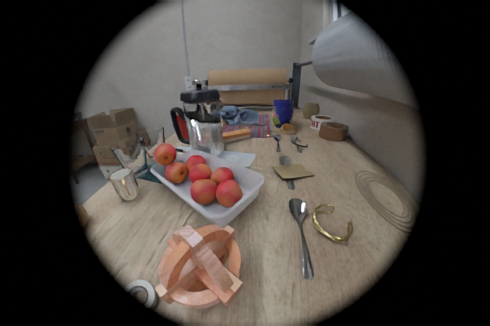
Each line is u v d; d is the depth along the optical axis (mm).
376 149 458
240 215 279
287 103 650
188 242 128
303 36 1268
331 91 788
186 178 385
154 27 1375
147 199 318
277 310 150
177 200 316
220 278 124
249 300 162
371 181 350
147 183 370
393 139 384
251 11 1277
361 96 530
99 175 1975
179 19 1338
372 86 240
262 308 153
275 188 343
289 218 269
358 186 333
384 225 237
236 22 1332
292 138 600
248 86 963
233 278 138
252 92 995
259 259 207
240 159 466
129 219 268
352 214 267
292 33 1337
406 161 336
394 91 192
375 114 459
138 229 249
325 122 635
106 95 1742
